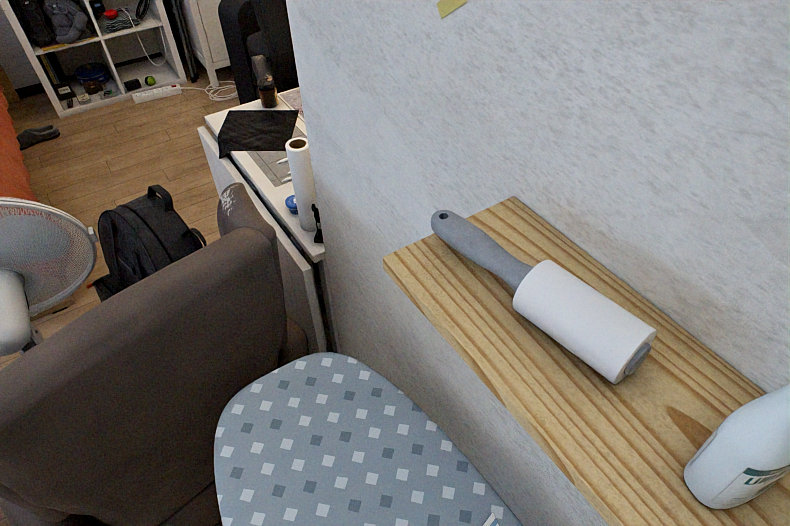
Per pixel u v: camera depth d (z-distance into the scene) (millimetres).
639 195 450
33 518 1091
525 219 564
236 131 1758
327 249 1299
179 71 3442
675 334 461
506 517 787
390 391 932
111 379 850
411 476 830
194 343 953
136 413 951
